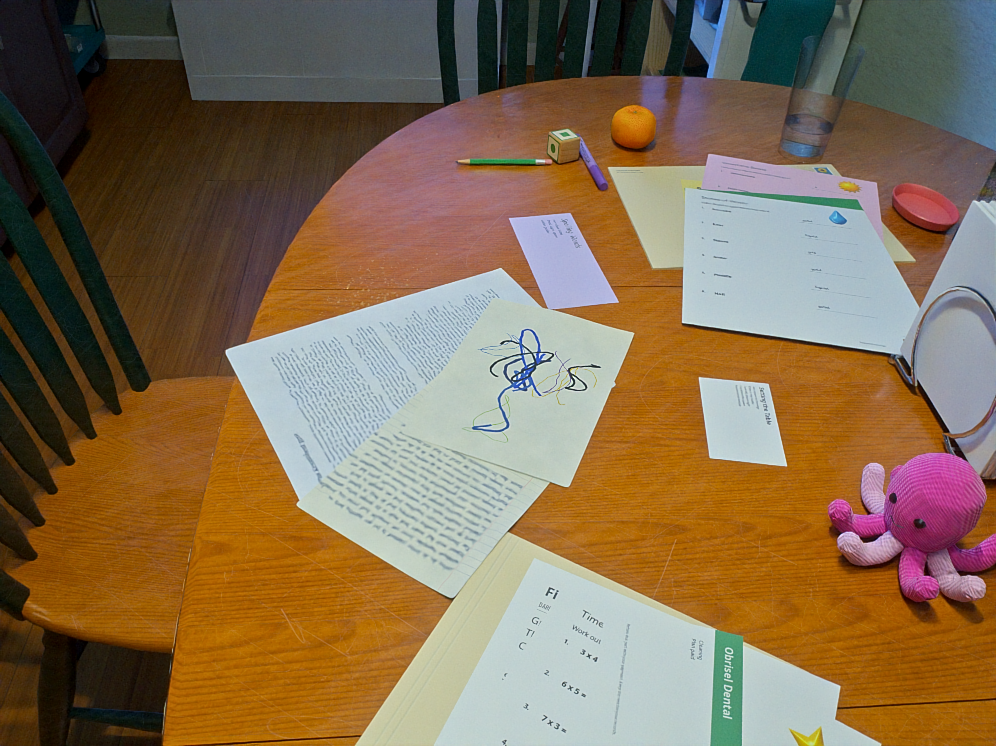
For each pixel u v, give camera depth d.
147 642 0.855
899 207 0.983
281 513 0.612
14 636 1.337
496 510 0.621
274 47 2.807
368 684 0.515
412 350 0.759
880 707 0.519
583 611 0.554
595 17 2.663
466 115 1.149
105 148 2.602
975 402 0.661
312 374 0.728
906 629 0.562
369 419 0.689
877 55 1.695
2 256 0.911
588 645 0.535
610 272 0.872
